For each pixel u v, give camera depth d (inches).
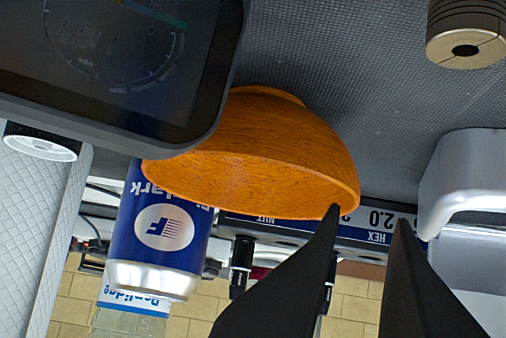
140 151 7.47
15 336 15.29
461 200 11.83
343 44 9.73
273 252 31.78
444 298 5.49
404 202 18.47
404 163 14.92
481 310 14.19
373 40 9.45
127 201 14.78
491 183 11.59
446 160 12.35
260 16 9.32
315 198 13.56
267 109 10.50
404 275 6.05
